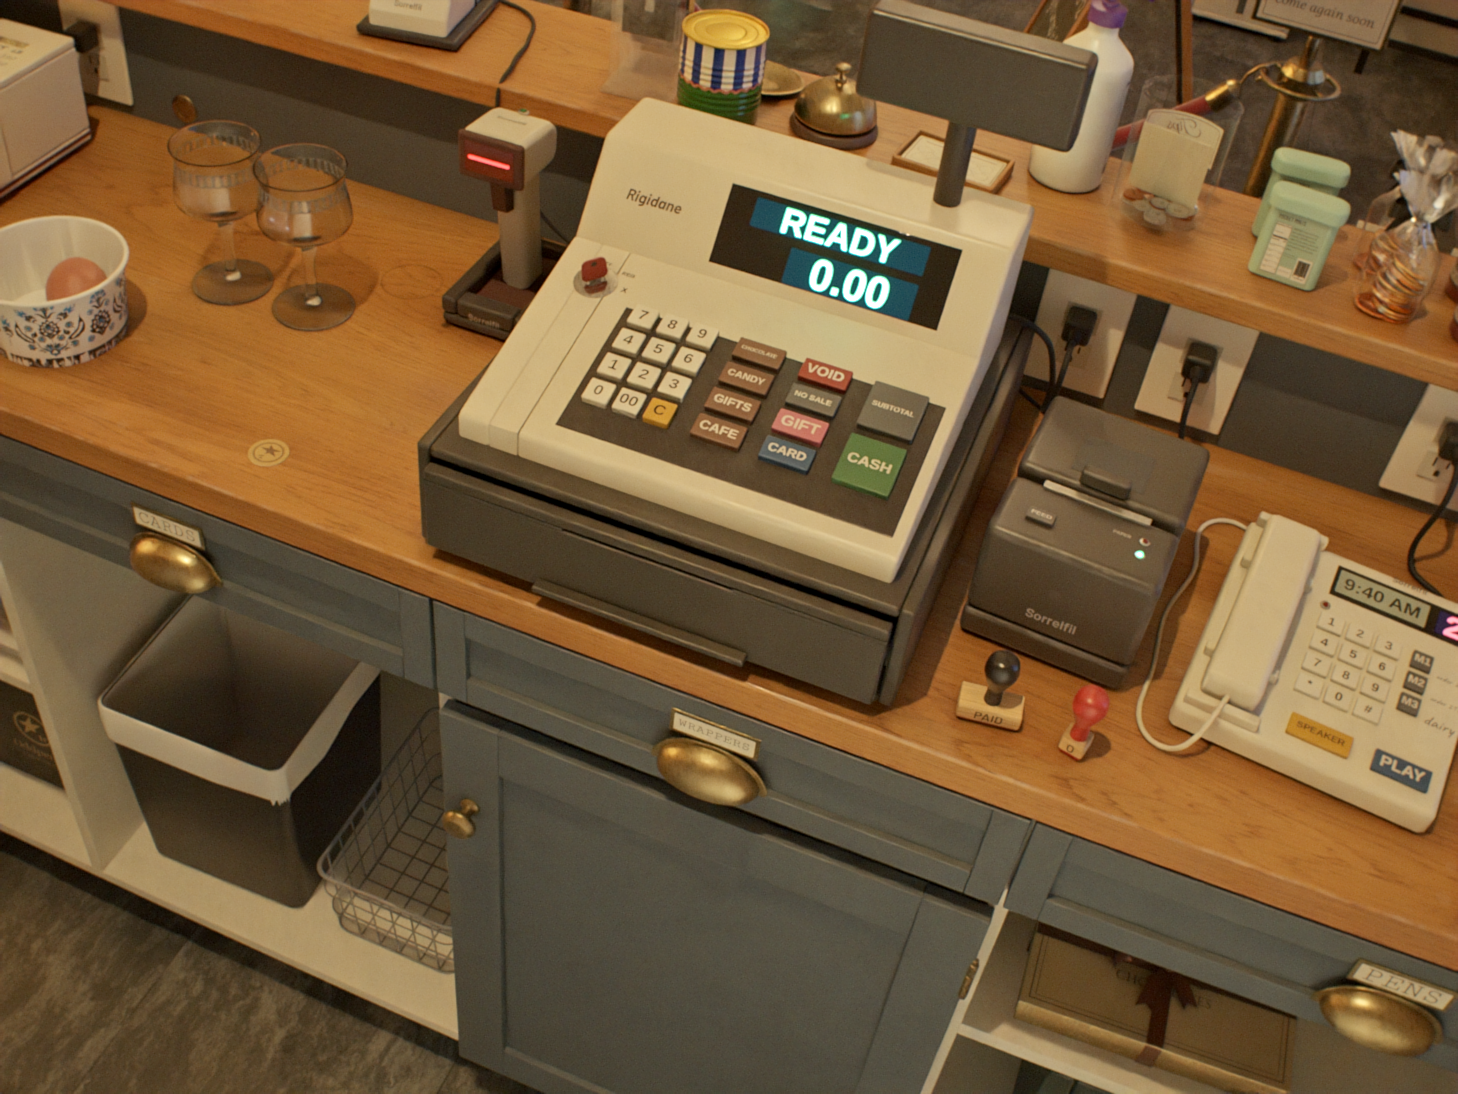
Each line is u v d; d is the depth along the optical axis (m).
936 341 1.200
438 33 1.484
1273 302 1.299
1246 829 1.097
